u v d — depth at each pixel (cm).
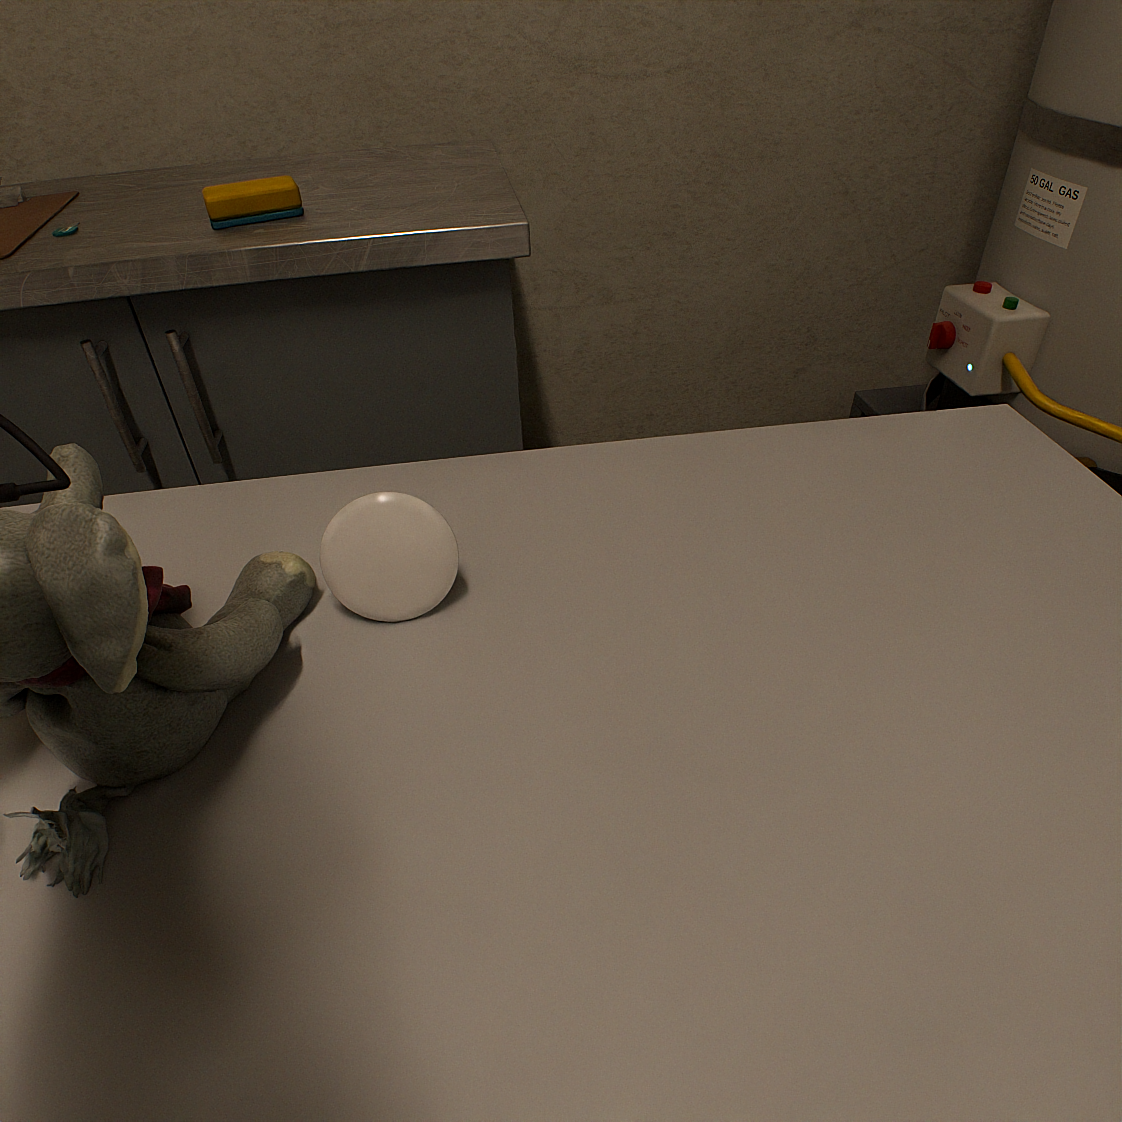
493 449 100.9
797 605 58.5
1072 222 91.4
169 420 91.1
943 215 138.5
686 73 117.6
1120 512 66.5
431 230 79.2
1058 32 89.6
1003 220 104.9
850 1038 35.0
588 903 40.7
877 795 45.2
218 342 86.2
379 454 98.7
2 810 46.2
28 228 87.7
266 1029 36.1
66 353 84.0
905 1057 34.2
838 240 138.7
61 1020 36.5
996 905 39.6
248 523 69.6
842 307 147.4
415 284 85.7
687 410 156.9
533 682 53.3
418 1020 36.3
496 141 119.8
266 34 105.9
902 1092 33.1
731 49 116.4
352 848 43.7
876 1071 33.8
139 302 81.9
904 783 45.8
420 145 117.1
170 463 94.7
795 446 76.9
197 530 69.0
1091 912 39.0
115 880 42.4
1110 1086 32.6
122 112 108.9
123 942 39.6
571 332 142.3
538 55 113.1
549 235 130.4
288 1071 34.7
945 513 67.2
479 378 94.2
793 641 55.5
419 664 55.0
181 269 77.4
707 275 139.3
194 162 114.7
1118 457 98.1
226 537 68.0
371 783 47.2
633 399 153.3
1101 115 84.4
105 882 42.3
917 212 137.5
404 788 46.8
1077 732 48.1
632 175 126.2
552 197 126.5
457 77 113.3
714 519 67.6
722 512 68.4
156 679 43.5
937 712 49.9
